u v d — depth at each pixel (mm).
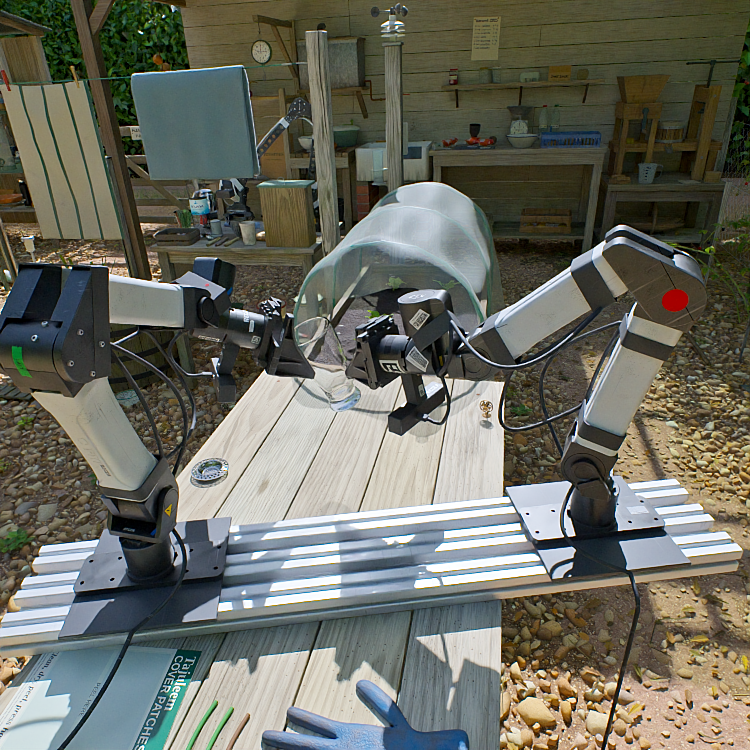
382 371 893
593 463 781
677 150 4340
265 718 667
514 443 2472
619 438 752
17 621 755
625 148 4416
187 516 984
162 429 2686
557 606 1701
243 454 1140
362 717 663
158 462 744
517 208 5150
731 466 2262
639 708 1407
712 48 4331
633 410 739
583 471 788
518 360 782
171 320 760
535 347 3317
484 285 2068
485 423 1203
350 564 825
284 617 772
